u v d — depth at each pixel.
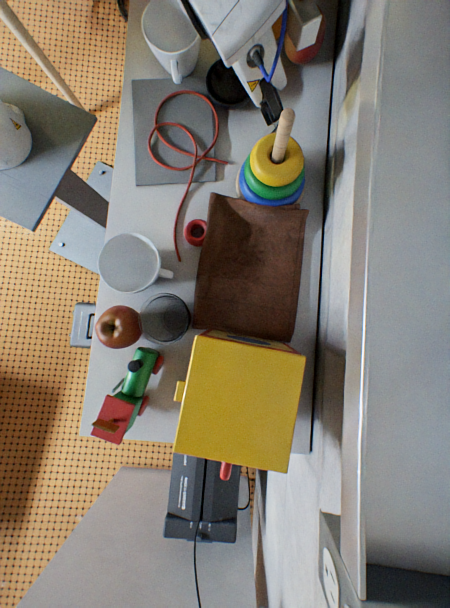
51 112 0.640
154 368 0.392
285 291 0.424
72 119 0.639
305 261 0.438
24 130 0.621
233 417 0.284
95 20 1.316
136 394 0.364
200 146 0.449
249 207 0.412
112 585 0.683
